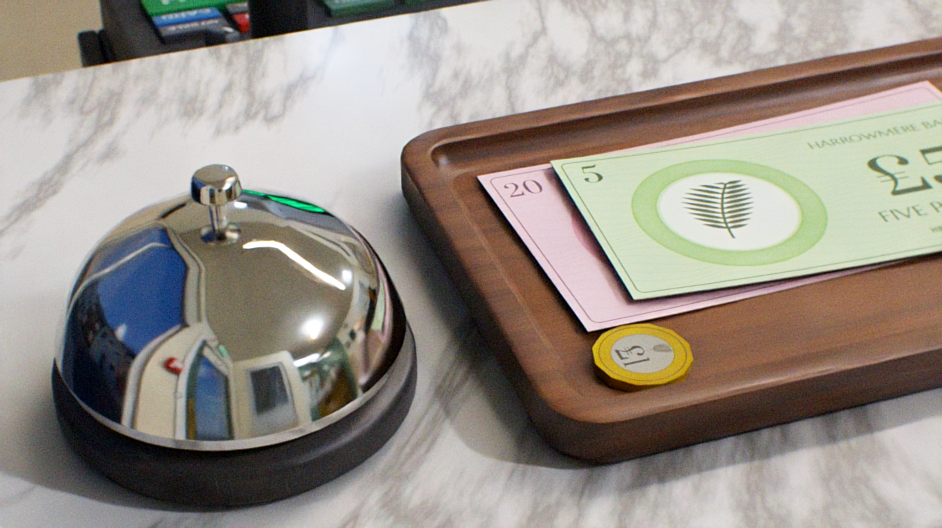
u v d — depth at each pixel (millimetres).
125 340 368
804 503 377
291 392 367
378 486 384
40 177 487
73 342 379
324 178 484
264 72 532
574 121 478
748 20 552
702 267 428
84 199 478
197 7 928
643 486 383
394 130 503
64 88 526
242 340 364
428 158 461
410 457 392
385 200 474
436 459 391
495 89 521
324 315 371
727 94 488
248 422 366
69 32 2159
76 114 514
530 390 390
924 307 419
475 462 390
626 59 534
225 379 363
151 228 381
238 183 373
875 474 384
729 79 491
